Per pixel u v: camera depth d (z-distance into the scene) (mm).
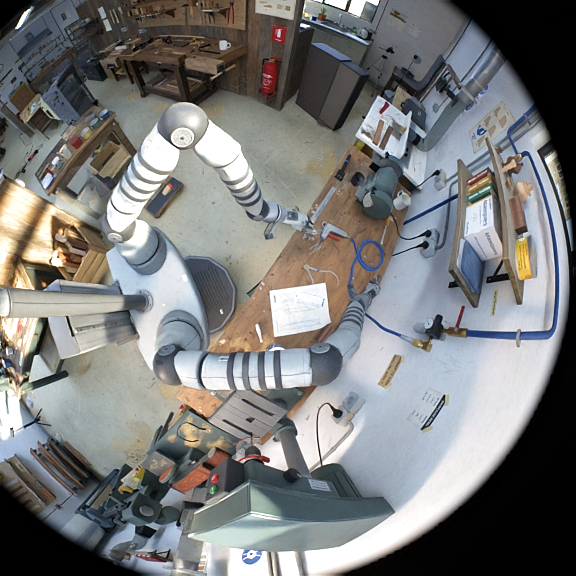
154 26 1359
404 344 589
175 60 1326
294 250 963
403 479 168
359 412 551
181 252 1829
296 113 2143
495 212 245
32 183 2043
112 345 1666
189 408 1081
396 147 1044
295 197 1923
